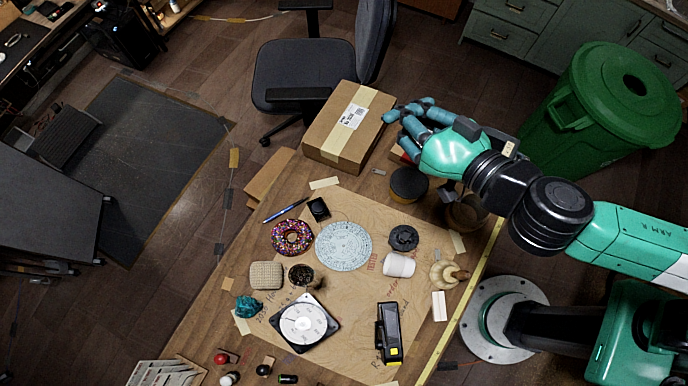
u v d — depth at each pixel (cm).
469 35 211.7
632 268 31.5
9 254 137.0
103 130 199.7
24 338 151.6
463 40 226.3
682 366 60.8
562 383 148.5
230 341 81.1
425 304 85.0
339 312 84.2
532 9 172.1
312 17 158.5
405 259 84.0
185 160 192.3
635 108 121.7
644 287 70.1
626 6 140.0
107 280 166.3
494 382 150.2
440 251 90.0
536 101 209.7
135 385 65.3
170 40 226.7
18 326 153.7
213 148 195.1
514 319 147.2
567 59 190.4
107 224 177.7
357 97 94.9
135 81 213.4
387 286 86.7
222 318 83.2
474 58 221.5
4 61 131.1
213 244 175.0
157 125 200.8
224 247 174.6
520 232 35.4
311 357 80.0
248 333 81.9
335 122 91.9
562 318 121.3
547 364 152.6
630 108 121.7
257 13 235.5
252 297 85.3
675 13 129.2
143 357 152.4
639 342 65.2
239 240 90.7
